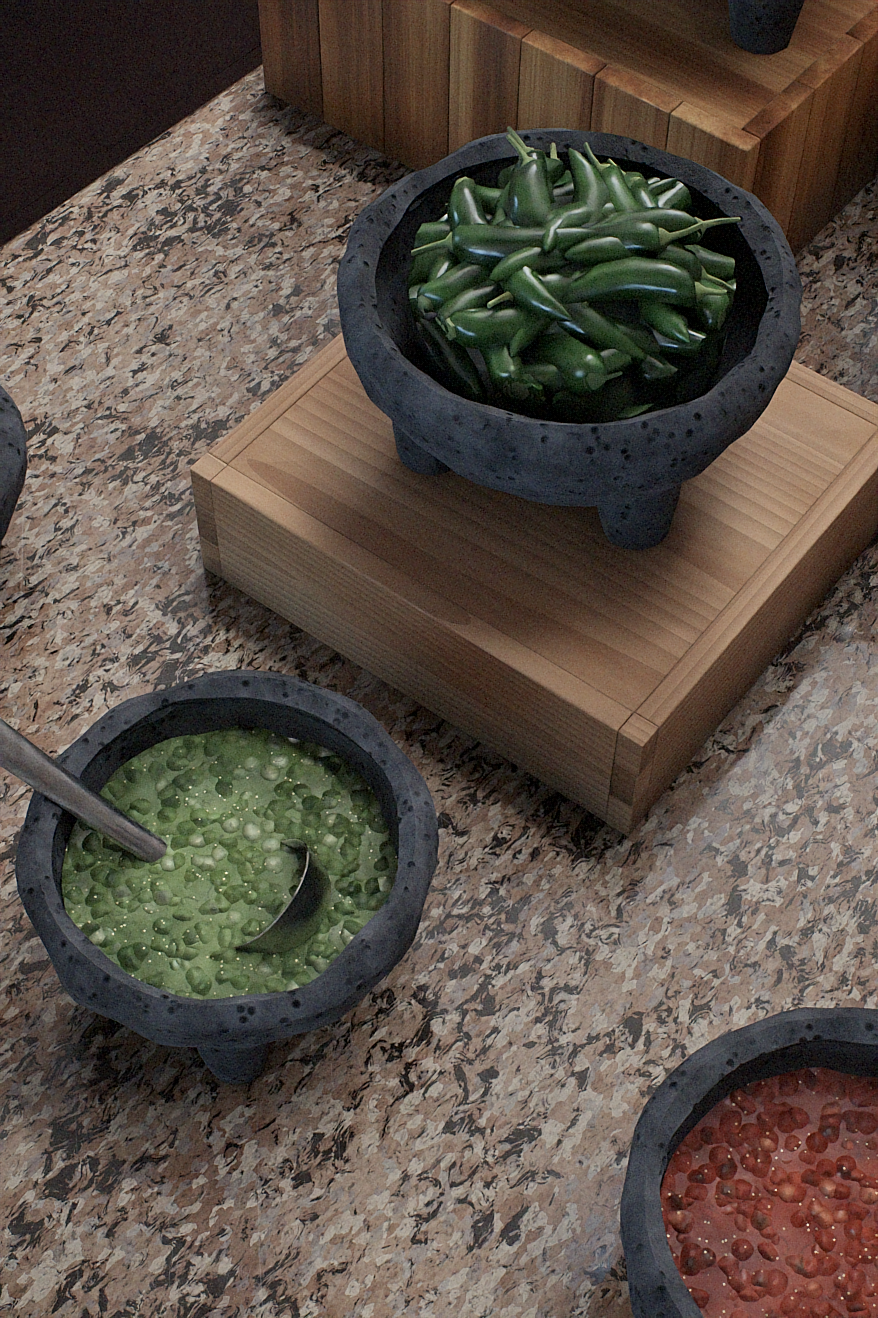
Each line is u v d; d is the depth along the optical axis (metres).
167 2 2.230
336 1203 0.771
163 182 1.107
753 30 0.975
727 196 0.847
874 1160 0.709
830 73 0.980
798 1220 0.696
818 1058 0.726
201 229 1.085
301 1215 0.768
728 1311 0.678
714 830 0.869
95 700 0.906
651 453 0.774
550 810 0.874
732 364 0.840
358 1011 0.818
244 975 0.749
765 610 0.862
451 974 0.828
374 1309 0.747
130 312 1.048
